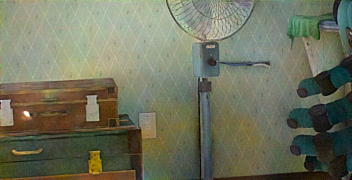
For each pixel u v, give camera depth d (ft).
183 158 13.294
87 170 11.077
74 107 11.109
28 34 12.757
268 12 13.291
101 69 12.972
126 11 12.950
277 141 13.503
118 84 13.033
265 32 13.312
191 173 13.336
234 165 13.431
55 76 12.875
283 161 13.549
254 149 13.457
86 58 12.922
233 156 13.415
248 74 13.332
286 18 13.344
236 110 13.355
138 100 13.102
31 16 12.739
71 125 11.127
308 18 10.960
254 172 13.492
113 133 11.086
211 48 11.710
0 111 11.010
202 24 11.553
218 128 13.337
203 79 11.859
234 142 13.397
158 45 13.072
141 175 11.186
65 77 12.899
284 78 13.427
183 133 13.258
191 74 13.193
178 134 13.247
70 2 12.809
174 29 13.088
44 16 12.769
